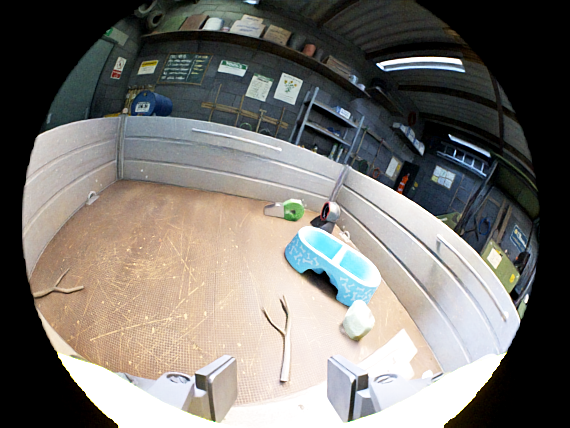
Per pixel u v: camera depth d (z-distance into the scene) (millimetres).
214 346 200
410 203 467
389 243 539
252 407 105
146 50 677
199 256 365
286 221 699
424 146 2638
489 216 1146
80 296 103
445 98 1171
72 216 198
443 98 1220
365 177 696
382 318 355
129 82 918
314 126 1934
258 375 178
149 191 520
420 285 379
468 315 169
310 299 366
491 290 116
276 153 697
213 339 211
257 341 236
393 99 1863
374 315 361
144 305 197
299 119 2131
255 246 480
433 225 371
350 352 250
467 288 208
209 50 1151
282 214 691
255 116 1945
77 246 165
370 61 1589
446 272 297
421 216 419
